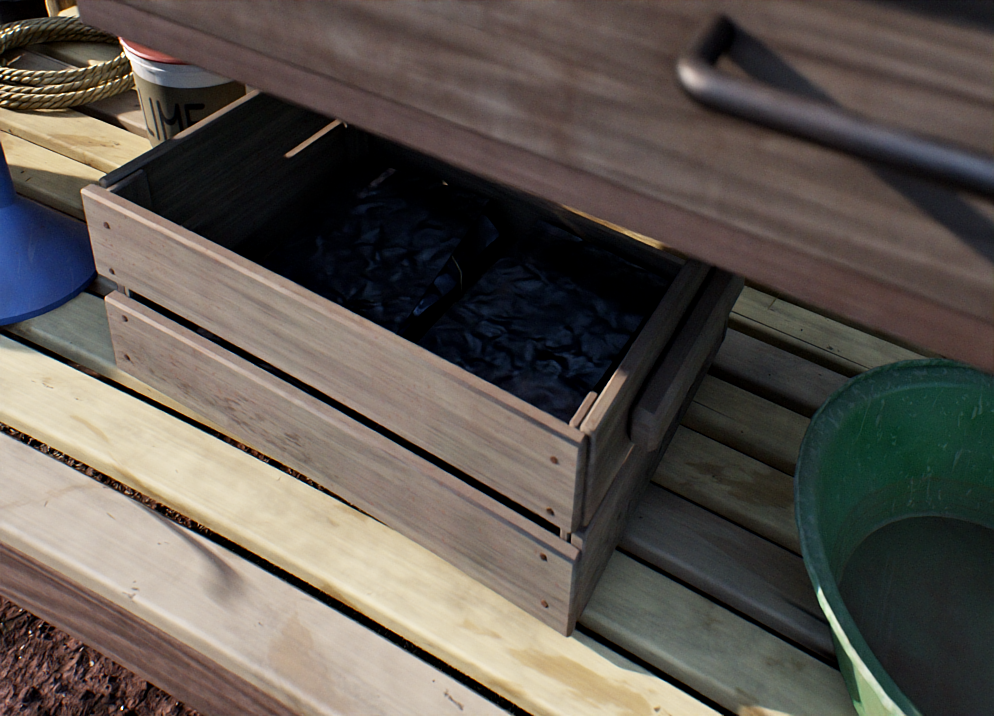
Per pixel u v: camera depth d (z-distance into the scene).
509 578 0.627
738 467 0.758
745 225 0.325
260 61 0.397
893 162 0.248
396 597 0.649
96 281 0.869
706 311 0.682
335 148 0.930
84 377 0.779
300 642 0.622
